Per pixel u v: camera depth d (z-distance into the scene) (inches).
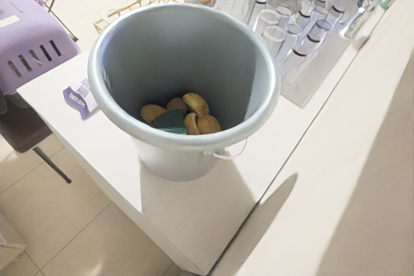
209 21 16.71
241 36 16.22
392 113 8.29
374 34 32.29
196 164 15.97
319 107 27.71
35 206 49.60
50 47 31.79
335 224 6.52
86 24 79.14
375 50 21.70
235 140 11.55
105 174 20.16
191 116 20.22
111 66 14.47
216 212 19.97
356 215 5.90
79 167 55.12
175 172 17.51
